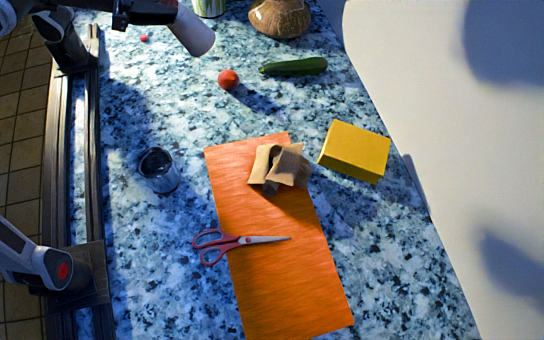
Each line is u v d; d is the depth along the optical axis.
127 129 0.727
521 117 0.416
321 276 0.612
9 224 0.340
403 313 0.593
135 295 0.570
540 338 0.423
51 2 0.369
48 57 1.829
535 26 0.350
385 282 0.618
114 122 0.733
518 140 0.430
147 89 0.784
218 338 0.551
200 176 0.689
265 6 0.831
